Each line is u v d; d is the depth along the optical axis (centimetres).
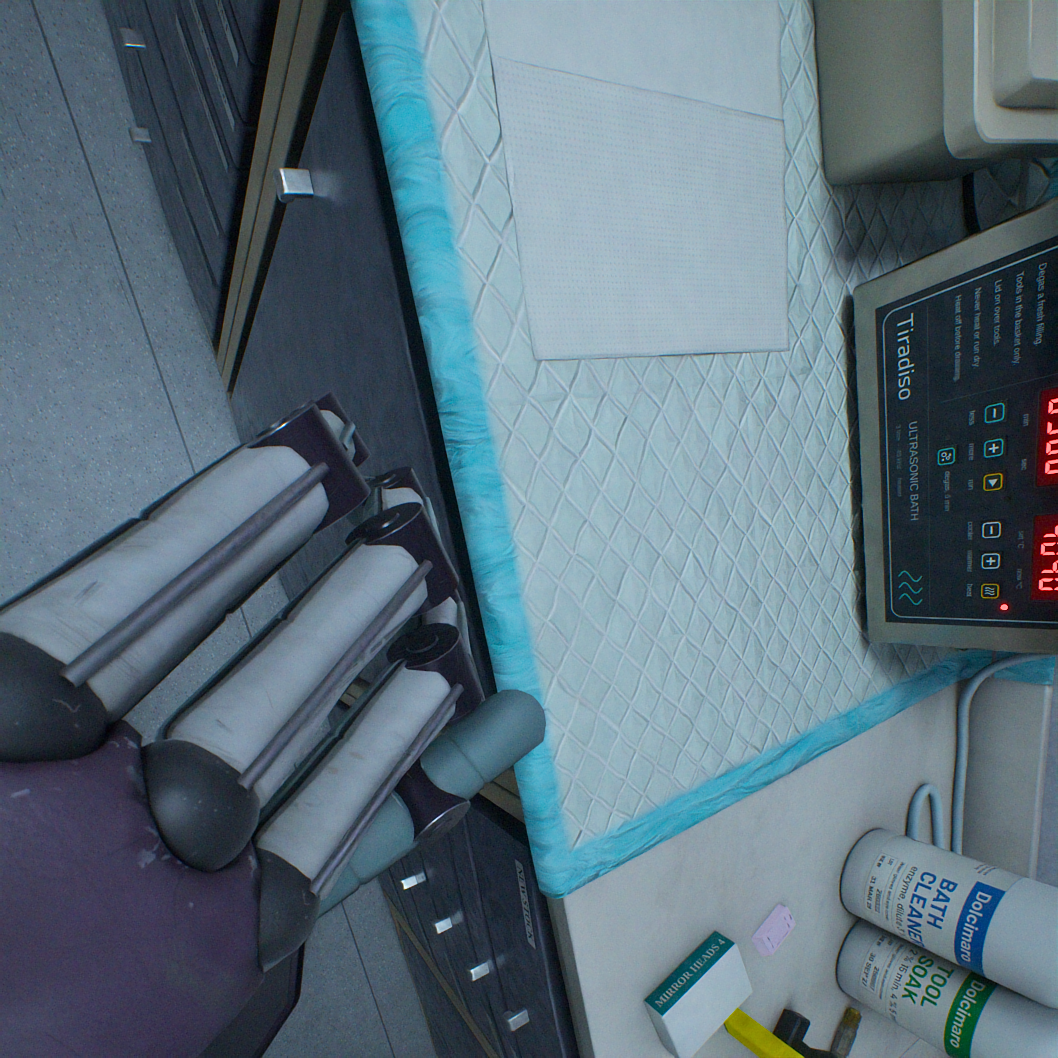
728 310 37.0
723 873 47.1
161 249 93.5
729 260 36.2
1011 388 35.5
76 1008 5.9
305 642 8.6
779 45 35.3
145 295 93.6
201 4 45.8
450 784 12.2
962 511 39.9
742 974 47.1
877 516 44.8
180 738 7.2
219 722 7.3
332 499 9.2
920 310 37.9
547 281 30.8
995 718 59.8
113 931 6.0
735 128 34.7
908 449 41.3
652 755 40.7
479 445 30.6
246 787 7.1
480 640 39.8
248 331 72.2
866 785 55.3
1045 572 37.3
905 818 60.1
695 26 32.3
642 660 38.7
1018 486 36.9
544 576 34.0
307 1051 130.0
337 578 9.6
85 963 5.9
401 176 27.1
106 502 95.7
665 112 32.2
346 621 9.1
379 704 10.5
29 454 90.2
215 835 6.8
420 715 10.7
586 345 32.5
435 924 70.5
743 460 40.0
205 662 106.8
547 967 48.1
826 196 39.5
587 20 29.4
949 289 36.2
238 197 56.9
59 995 5.8
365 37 25.8
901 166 38.3
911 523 42.9
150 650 6.8
